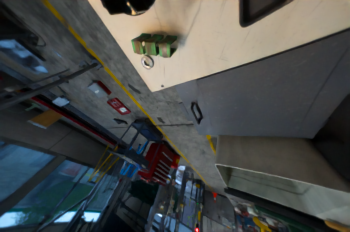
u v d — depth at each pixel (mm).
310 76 343
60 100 2893
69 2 1041
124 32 211
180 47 197
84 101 2591
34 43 1595
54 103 3294
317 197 660
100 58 1402
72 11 1088
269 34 153
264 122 521
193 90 520
